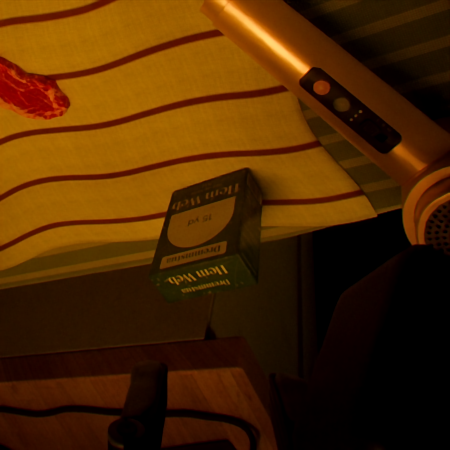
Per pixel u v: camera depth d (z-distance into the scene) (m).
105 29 0.387
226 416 0.520
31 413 0.622
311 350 0.849
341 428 0.050
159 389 0.176
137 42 0.384
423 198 0.278
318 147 0.376
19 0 0.400
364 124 0.292
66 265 0.509
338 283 1.032
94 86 0.412
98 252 0.489
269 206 0.409
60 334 0.652
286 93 0.366
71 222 0.482
